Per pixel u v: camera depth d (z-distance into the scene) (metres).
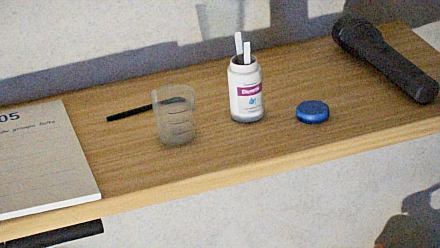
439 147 1.501
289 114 1.191
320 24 1.335
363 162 1.470
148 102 1.235
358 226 1.527
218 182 1.113
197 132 1.173
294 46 1.323
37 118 1.207
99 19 1.236
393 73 1.209
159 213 1.403
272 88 1.241
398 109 1.183
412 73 1.189
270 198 1.449
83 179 1.099
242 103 1.167
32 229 1.070
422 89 1.173
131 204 1.092
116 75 1.280
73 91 1.269
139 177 1.109
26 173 1.115
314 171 1.450
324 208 1.489
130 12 1.244
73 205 1.075
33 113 1.217
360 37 1.256
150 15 1.255
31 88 1.253
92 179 1.098
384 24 1.357
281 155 1.124
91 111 1.227
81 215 1.080
